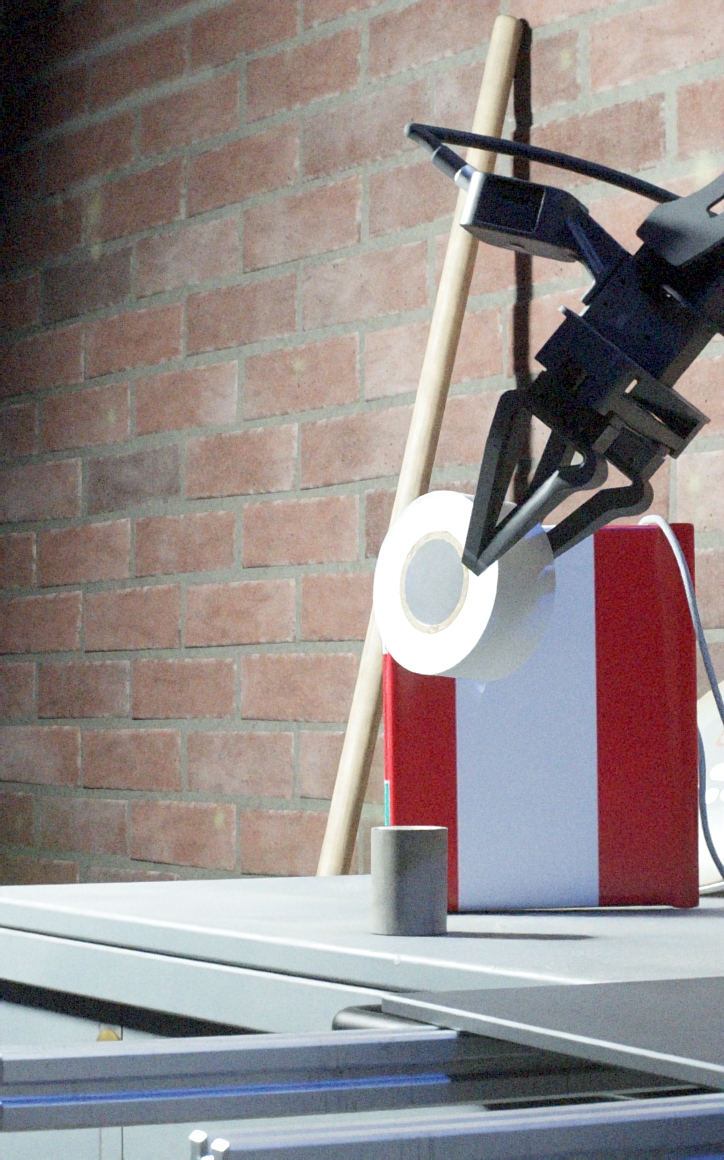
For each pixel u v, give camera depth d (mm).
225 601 2744
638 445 1215
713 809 1557
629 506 1212
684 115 2168
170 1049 694
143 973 1390
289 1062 707
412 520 1217
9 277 3191
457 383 2423
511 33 2331
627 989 785
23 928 1508
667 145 2187
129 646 2909
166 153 2882
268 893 1583
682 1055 633
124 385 2940
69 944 1460
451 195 2437
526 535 1192
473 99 2410
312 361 2622
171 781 2828
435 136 1227
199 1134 553
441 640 1193
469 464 2404
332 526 2584
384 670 1454
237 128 2759
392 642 1218
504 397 1151
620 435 1218
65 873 3023
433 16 2468
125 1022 1434
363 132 2559
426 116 2473
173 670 2830
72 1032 1485
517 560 1181
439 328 2285
